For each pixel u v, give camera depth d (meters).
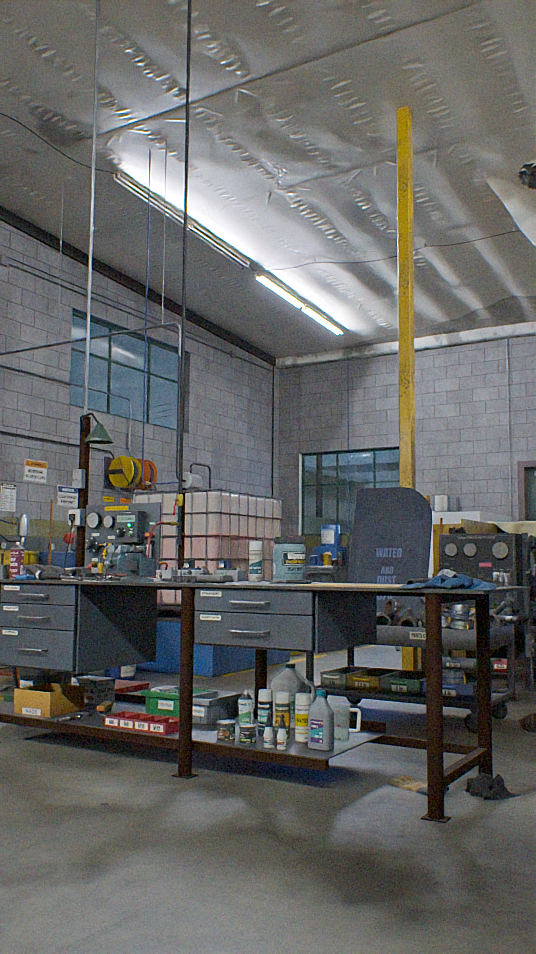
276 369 14.189
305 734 3.523
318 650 3.261
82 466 4.804
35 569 6.073
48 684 4.387
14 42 6.348
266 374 13.887
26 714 4.126
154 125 7.371
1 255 8.983
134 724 3.741
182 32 6.149
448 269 10.164
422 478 12.751
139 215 9.091
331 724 3.383
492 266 10.067
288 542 3.928
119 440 10.590
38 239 9.495
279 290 10.859
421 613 4.716
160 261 10.300
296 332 12.701
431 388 12.811
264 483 13.666
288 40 6.216
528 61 6.338
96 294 10.342
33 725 4.035
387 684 4.775
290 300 11.221
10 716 4.121
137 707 4.351
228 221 9.156
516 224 8.993
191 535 6.900
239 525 7.116
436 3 5.785
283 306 11.653
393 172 8.026
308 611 3.269
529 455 11.945
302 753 3.314
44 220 9.297
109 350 10.654
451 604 6.164
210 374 12.444
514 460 12.049
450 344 12.587
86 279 10.196
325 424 13.709
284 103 6.970
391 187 8.310
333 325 12.247
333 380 13.709
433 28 6.027
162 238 9.649
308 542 13.671
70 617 3.915
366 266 10.235
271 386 14.014
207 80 6.707
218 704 3.956
